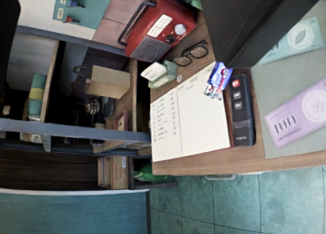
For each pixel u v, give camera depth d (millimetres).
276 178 967
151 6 466
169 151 558
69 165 1699
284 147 289
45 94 555
